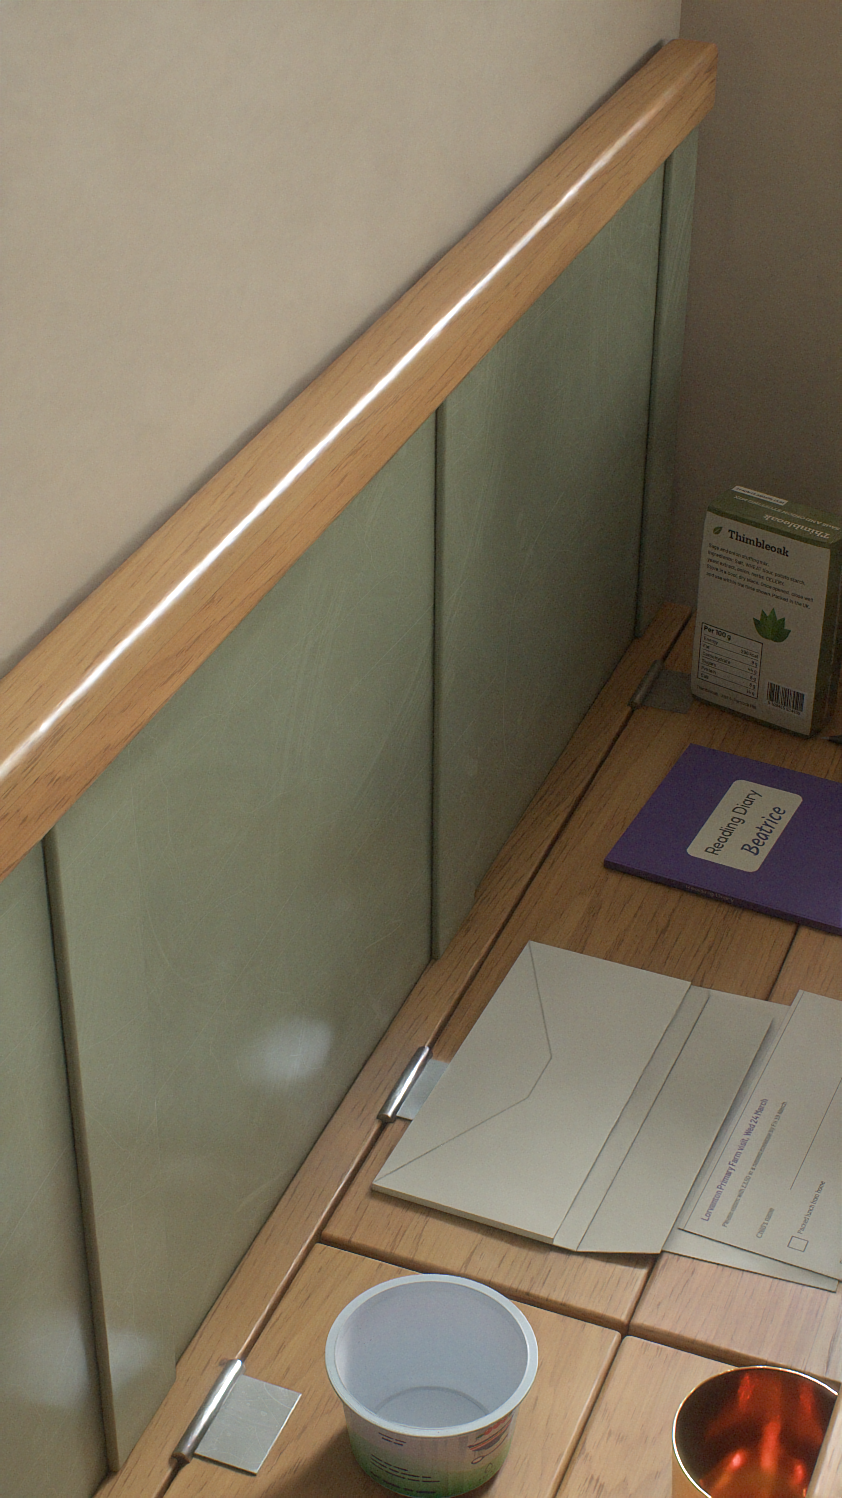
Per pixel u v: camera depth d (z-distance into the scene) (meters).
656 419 1.583
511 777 1.451
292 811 1.103
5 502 0.833
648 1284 1.155
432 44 1.129
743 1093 1.271
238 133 0.948
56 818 0.836
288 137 0.994
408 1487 1.034
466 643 1.285
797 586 1.511
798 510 1.521
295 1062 1.182
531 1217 1.184
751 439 1.674
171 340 0.930
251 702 1.027
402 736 1.234
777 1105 1.262
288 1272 1.160
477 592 1.284
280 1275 1.158
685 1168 1.215
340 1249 1.174
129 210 0.874
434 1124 1.243
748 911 1.409
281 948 1.128
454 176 1.196
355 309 1.107
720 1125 1.241
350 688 1.143
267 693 1.042
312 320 1.061
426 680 1.252
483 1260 1.168
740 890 1.416
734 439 1.679
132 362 0.902
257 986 1.108
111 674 0.853
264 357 1.019
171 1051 1.025
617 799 1.507
